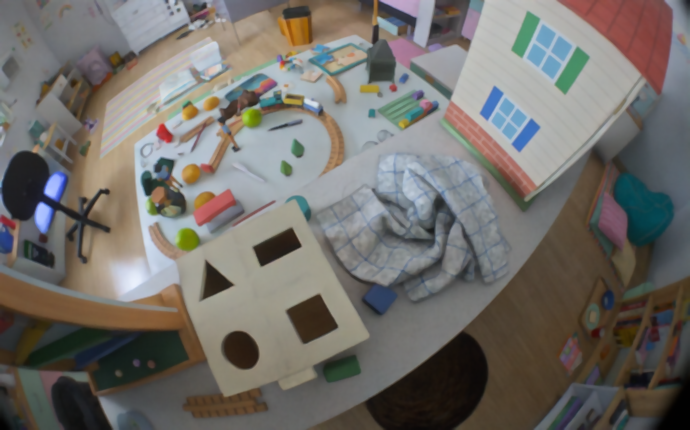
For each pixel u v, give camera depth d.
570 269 0.970
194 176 0.698
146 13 2.189
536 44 0.212
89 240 1.249
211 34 2.463
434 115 0.494
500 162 0.391
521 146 0.329
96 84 2.346
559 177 0.403
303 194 0.423
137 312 0.222
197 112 0.862
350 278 0.353
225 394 0.177
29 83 1.124
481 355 0.696
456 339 0.853
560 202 0.376
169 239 0.627
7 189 0.468
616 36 0.093
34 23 0.944
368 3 2.191
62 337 0.154
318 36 2.130
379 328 0.315
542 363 0.758
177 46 2.461
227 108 0.839
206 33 2.509
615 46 0.100
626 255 0.817
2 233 0.552
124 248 1.216
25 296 0.071
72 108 1.996
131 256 1.190
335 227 0.387
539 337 0.835
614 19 0.090
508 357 0.825
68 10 1.349
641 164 0.964
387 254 0.352
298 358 0.197
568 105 0.214
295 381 0.186
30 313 0.069
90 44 2.062
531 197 0.353
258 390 0.269
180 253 0.597
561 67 0.196
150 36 2.504
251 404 0.253
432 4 1.557
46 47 1.394
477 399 0.605
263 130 0.792
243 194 0.682
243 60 2.024
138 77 2.234
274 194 0.676
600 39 0.121
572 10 0.126
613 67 0.123
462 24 1.910
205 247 0.254
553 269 0.994
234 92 0.904
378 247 0.365
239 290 0.230
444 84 1.039
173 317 0.290
